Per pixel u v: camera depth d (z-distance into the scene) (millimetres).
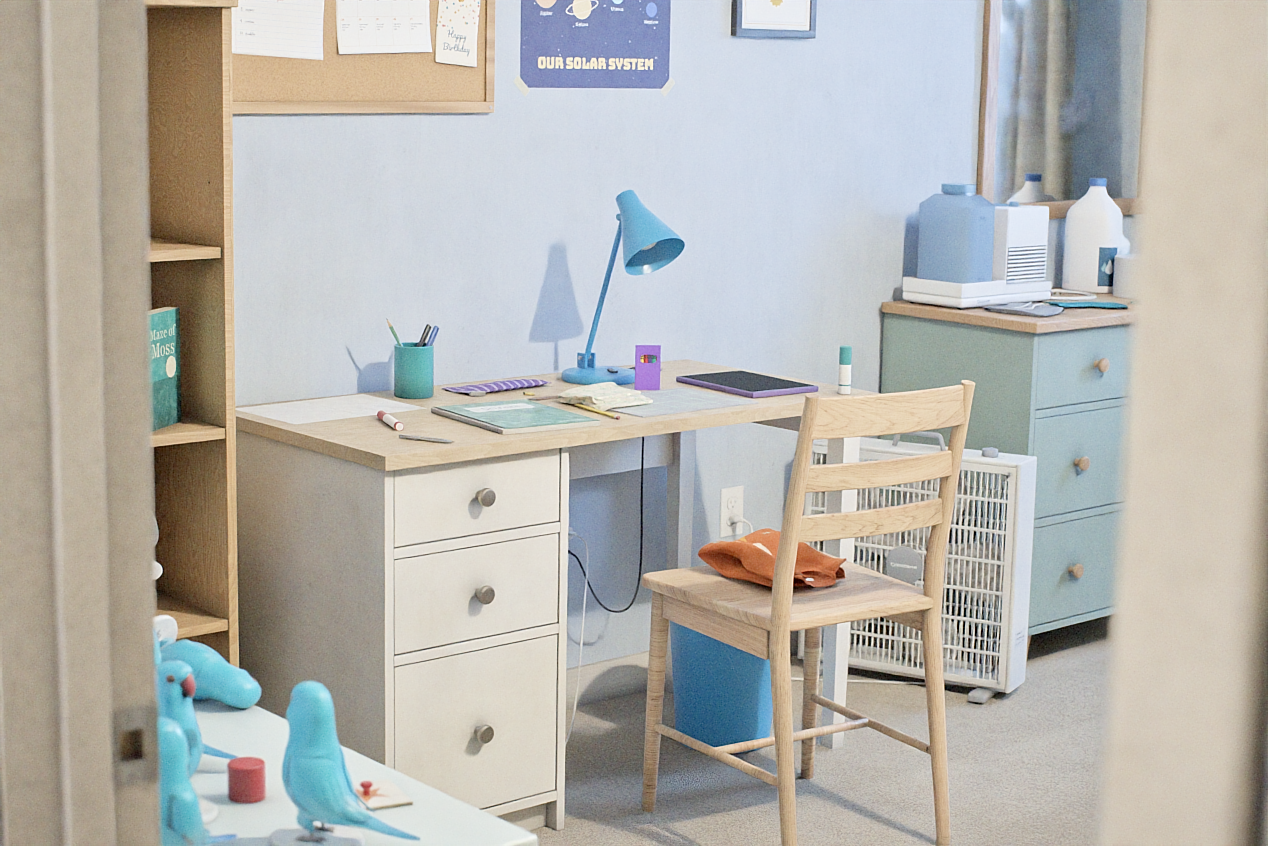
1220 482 664
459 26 4198
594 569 4650
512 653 3779
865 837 3901
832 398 3544
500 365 4400
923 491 4763
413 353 4082
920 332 5045
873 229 5086
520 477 3735
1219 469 664
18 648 1432
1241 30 643
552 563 3812
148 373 1475
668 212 4647
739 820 3978
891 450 4794
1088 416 4966
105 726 1472
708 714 4337
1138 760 704
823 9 4873
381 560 3573
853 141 4999
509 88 4315
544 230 4426
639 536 4724
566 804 4046
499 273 4365
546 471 3773
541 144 4389
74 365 1419
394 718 3627
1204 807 680
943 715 3843
